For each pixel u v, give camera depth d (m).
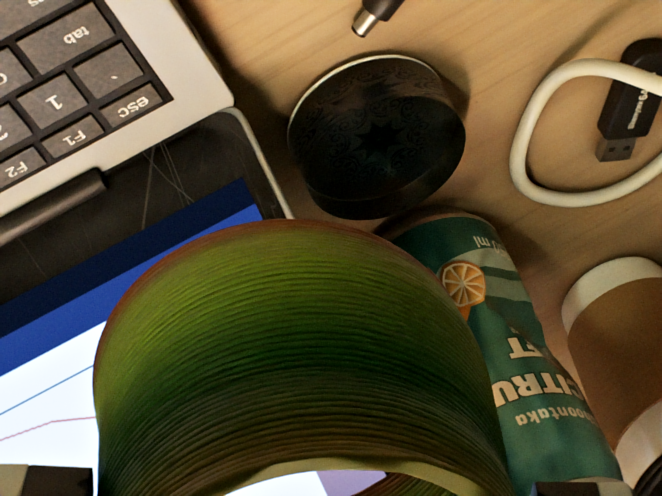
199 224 0.587
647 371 0.702
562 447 0.611
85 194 0.595
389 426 0.273
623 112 0.673
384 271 0.305
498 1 0.626
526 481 0.607
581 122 0.683
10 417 0.584
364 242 0.314
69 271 0.593
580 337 0.734
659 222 0.740
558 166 0.696
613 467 0.619
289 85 0.623
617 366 0.712
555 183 0.703
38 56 0.555
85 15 0.550
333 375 0.281
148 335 0.302
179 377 0.288
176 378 0.289
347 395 0.276
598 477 0.606
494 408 0.307
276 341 0.287
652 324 0.715
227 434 0.272
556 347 0.778
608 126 0.677
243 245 0.309
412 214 0.685
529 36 0.642
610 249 0.742
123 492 0.281
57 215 0.598
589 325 0.730
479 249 0.669
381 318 0.294
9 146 0.577
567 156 0.694
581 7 0.640
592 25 0.648
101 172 0.600
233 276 0.300
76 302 0.589
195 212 0.588
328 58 0.620
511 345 0.639
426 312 0.303
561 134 0.684
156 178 0.595
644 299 0.725
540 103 0.659
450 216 0.678
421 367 0.291
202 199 0.589
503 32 0.637
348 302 0.295
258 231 0.313
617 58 0.664
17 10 0.541
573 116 0.679
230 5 0.590
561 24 0.643
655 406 0.693
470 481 0.269
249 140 0.592
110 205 0.596
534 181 0.698
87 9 0.549
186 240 0.586
